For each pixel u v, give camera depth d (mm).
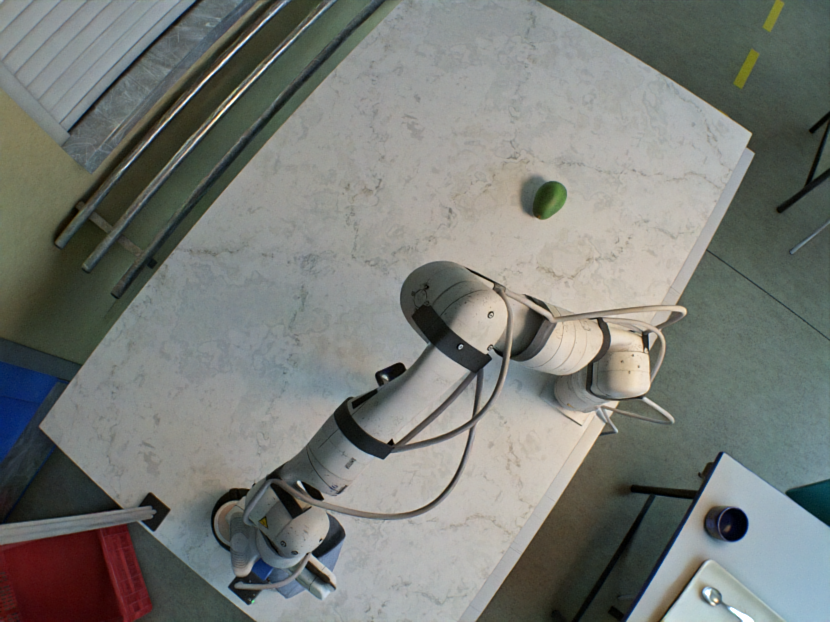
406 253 1290
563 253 1297
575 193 1337
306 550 636
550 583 1955
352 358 1227
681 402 2130
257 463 1166
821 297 2253
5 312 1414
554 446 1187
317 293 1263
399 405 612
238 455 1170
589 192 1339
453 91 1404
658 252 1303
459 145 1364
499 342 732
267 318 1246
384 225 1307
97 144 1375
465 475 1169
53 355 1713
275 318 1247
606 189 1342
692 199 1341
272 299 1257
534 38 1455
